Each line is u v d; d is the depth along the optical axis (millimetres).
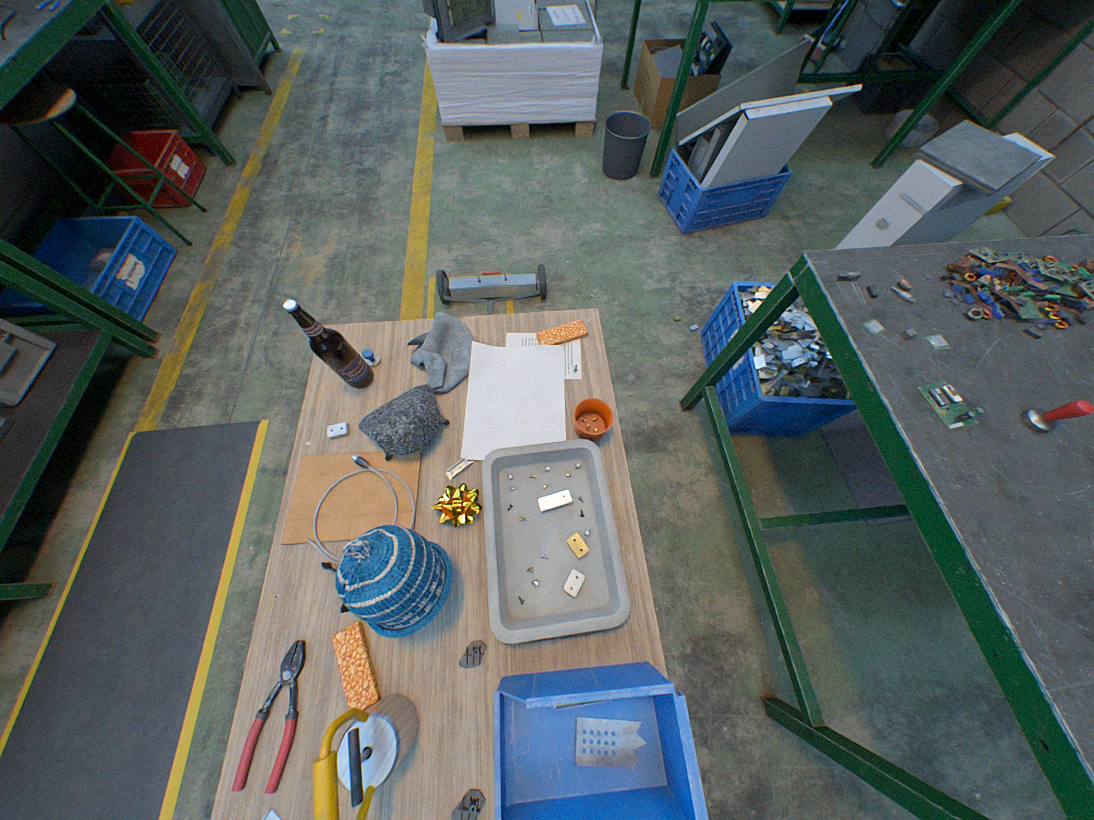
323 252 2037
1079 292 810
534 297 1931
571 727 523
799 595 1346
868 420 743
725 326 1597
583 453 679
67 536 1381
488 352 796
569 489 674
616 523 653
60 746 1118
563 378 779
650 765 507
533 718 526
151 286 1868
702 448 1585
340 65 2910
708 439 1604
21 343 1384
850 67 3036
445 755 513
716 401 1405
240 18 2575
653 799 471
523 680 522
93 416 1589
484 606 593
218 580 1317
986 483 638
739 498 1251
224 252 2019
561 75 2230
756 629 1296
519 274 1852
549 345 799
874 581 1372
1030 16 2133
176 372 1690
